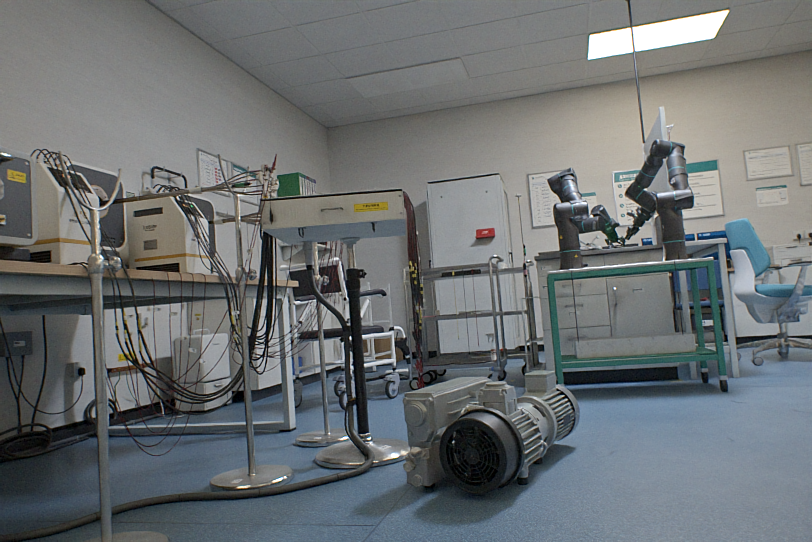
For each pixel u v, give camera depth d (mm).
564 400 2311
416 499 1846
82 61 3819
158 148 4470
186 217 2639
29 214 1823
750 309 4534
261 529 1684
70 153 3655
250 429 2196
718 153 6627
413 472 1915
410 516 1696
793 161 6437
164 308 4367
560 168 7047
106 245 2461
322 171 7549
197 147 4959
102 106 3953
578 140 7011
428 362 4742
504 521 1600
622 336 3708
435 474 1933
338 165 7753
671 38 5840
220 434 3224
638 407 3072
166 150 4560
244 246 5539
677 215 3573
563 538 1455
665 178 4053
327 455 2374
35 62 3468
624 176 6848
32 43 3460
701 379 3867
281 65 5805
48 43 3571
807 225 6372
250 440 2193
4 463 2892
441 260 6664
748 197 6529
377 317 7516
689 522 1494
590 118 6990
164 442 3117
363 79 6265
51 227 1974
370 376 5681
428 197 6737
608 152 6920
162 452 2863
